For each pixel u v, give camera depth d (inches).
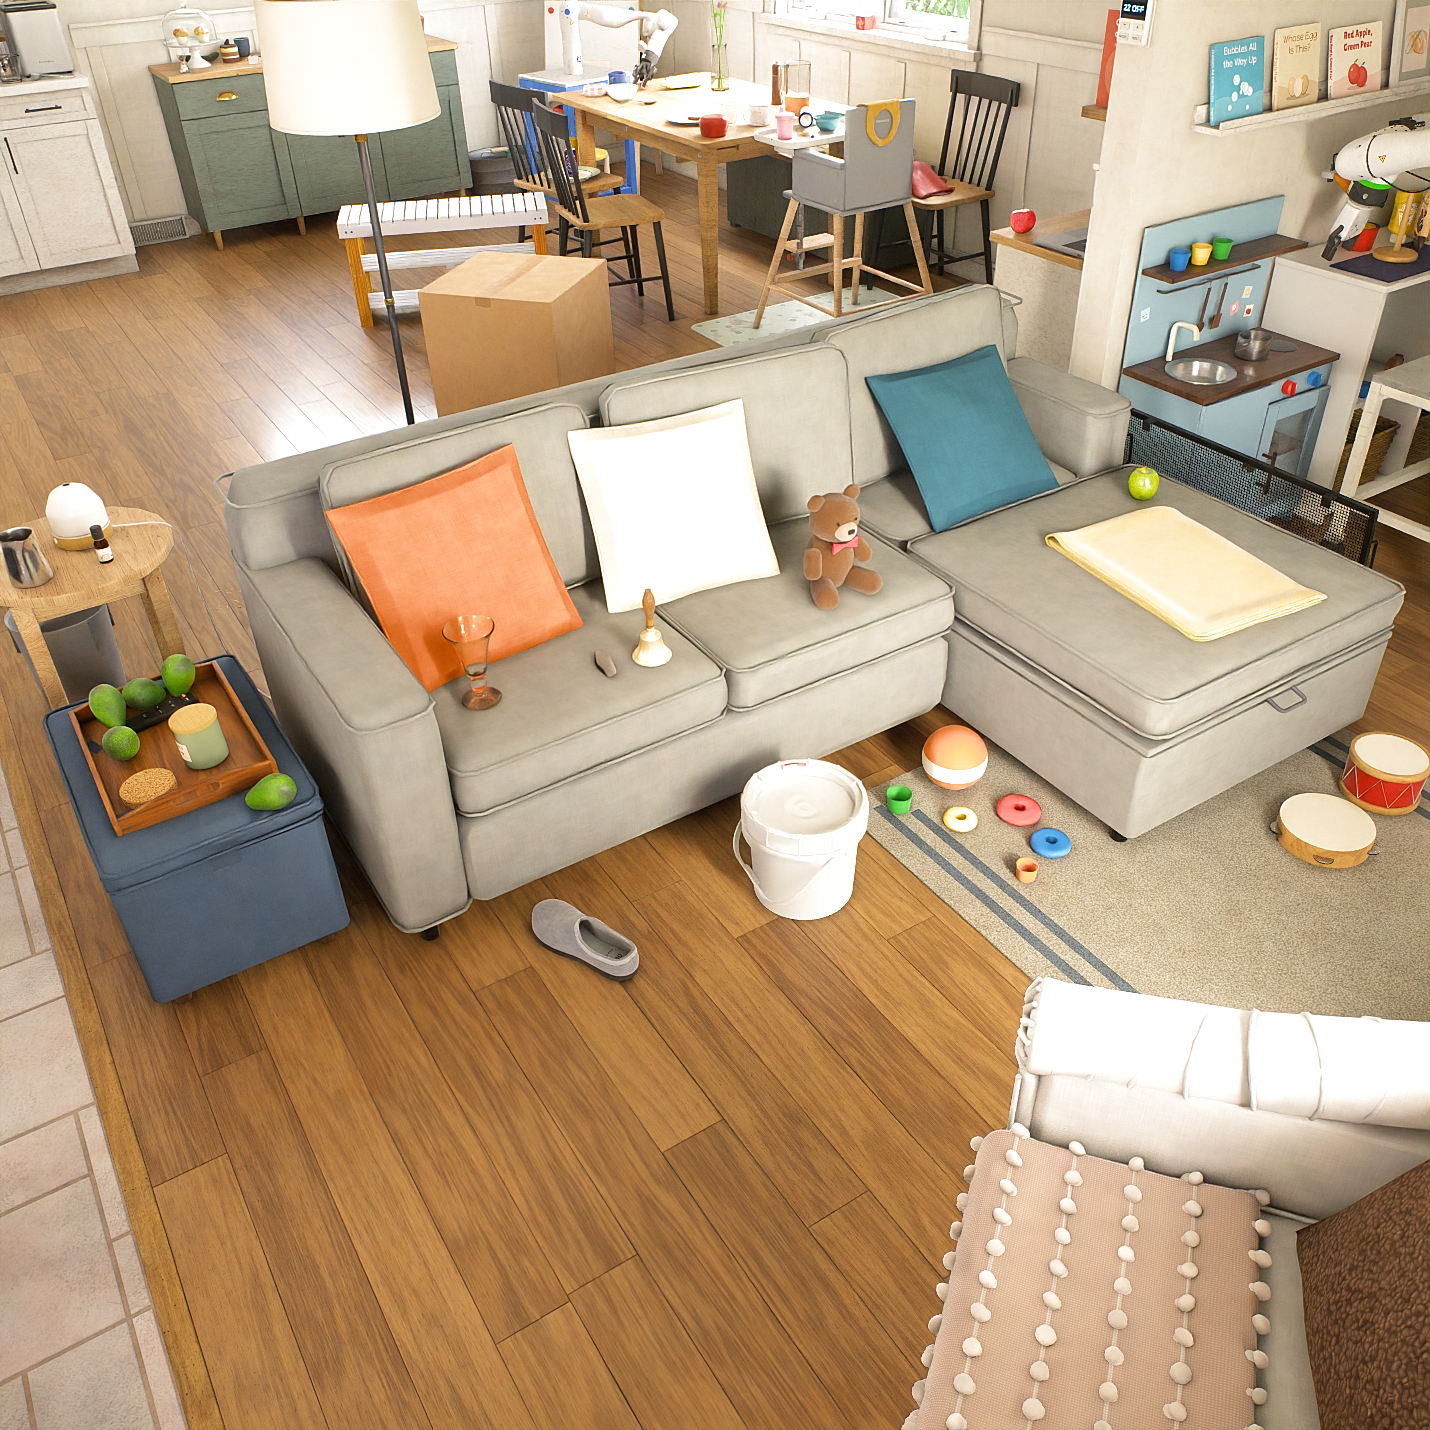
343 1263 80.32
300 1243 81.52
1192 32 125.35
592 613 110.55
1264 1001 95.11
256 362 211.89
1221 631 104.18
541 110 203.79
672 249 258.01
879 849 110.28
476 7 285.63
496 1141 87.32
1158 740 101.80
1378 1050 54.60
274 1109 89.99
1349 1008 94.34
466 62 290.22
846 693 113.21
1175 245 137.44
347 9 103.22
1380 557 148.84
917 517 123.13
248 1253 81.06
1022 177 217.45
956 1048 92.66
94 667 127.78
